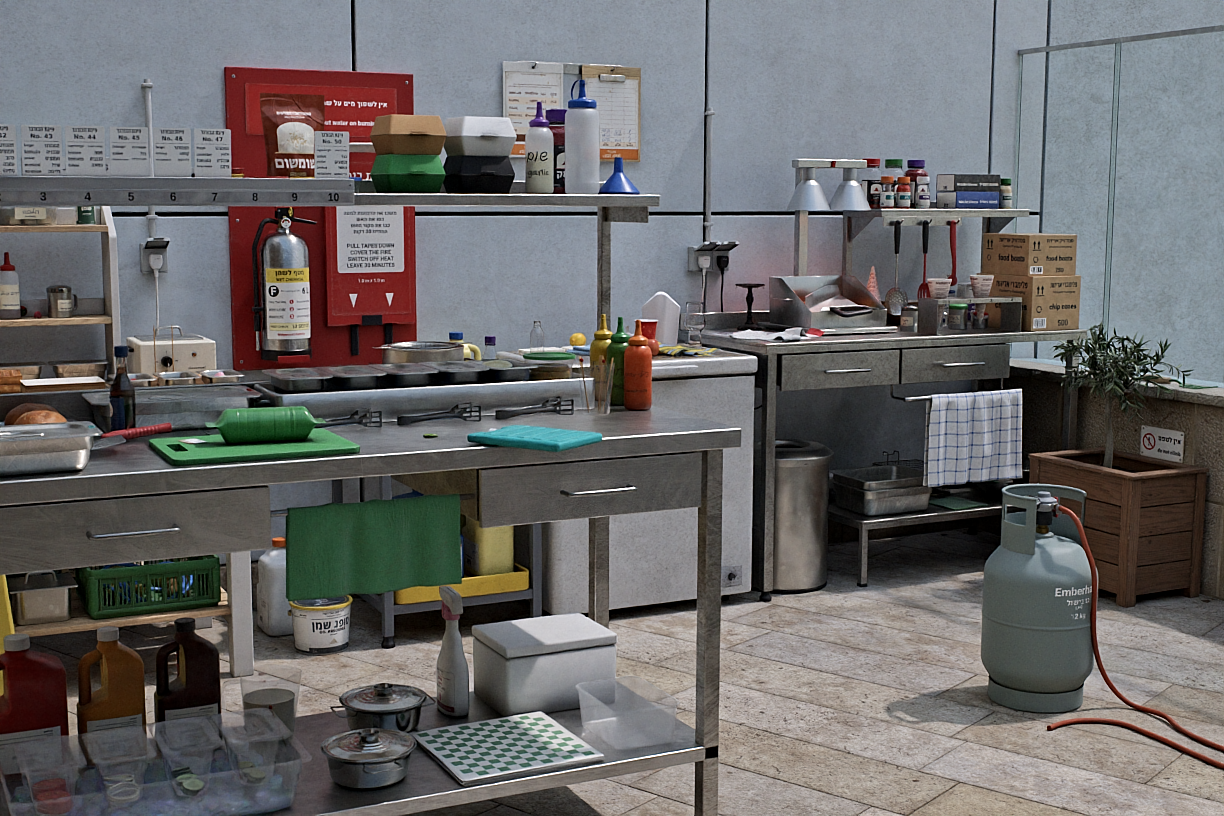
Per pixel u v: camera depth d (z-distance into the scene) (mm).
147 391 3084
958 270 6206
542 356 3363
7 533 2476
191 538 2610
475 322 5303
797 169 5682
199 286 4870
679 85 5540
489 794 2944
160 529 2550
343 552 2763
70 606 4219
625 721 3303
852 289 5723
